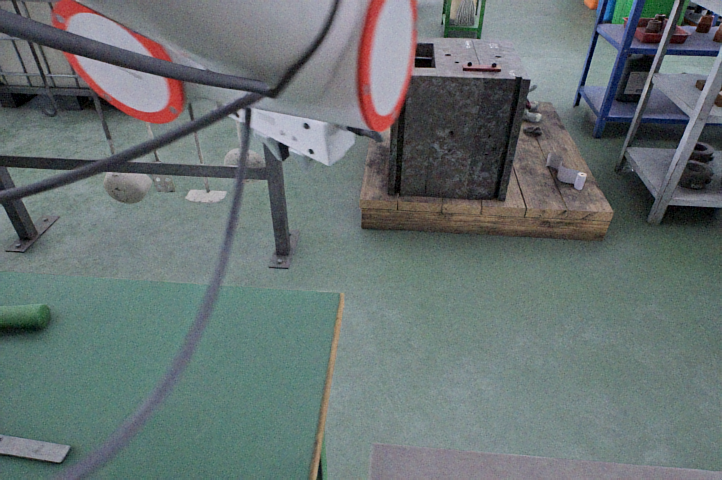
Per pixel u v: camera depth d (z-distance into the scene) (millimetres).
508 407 1477
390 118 279
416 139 1967
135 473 434
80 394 498
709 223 2244
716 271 1979
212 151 2764
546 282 1920
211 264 1991
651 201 2387
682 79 2233
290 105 253
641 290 1888
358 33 222
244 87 188
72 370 521
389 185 2105
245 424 473
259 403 491
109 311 590
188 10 150
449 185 2080
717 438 1402
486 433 1410
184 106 290
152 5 143
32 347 545
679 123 2833
